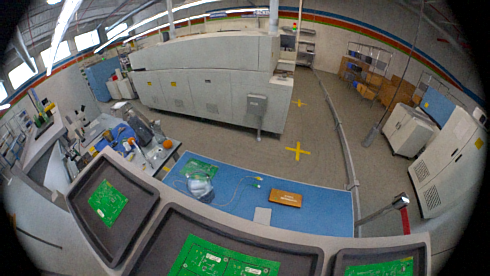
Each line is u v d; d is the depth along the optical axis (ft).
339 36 14.891
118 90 11.750
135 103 11.369
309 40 16.992
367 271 0.272
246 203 1.911
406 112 4.200
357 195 3.721
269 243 0.490
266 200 1.936
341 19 12.933
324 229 1.455
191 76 6.153
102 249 0.358
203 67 5.705
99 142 2.929
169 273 0.381
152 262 0.411
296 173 5.456
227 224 0.636
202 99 6.895
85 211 0.519
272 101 5.613
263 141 7.038
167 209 0.615
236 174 2.330
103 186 0.715
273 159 6.114
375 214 1.692
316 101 10.559
